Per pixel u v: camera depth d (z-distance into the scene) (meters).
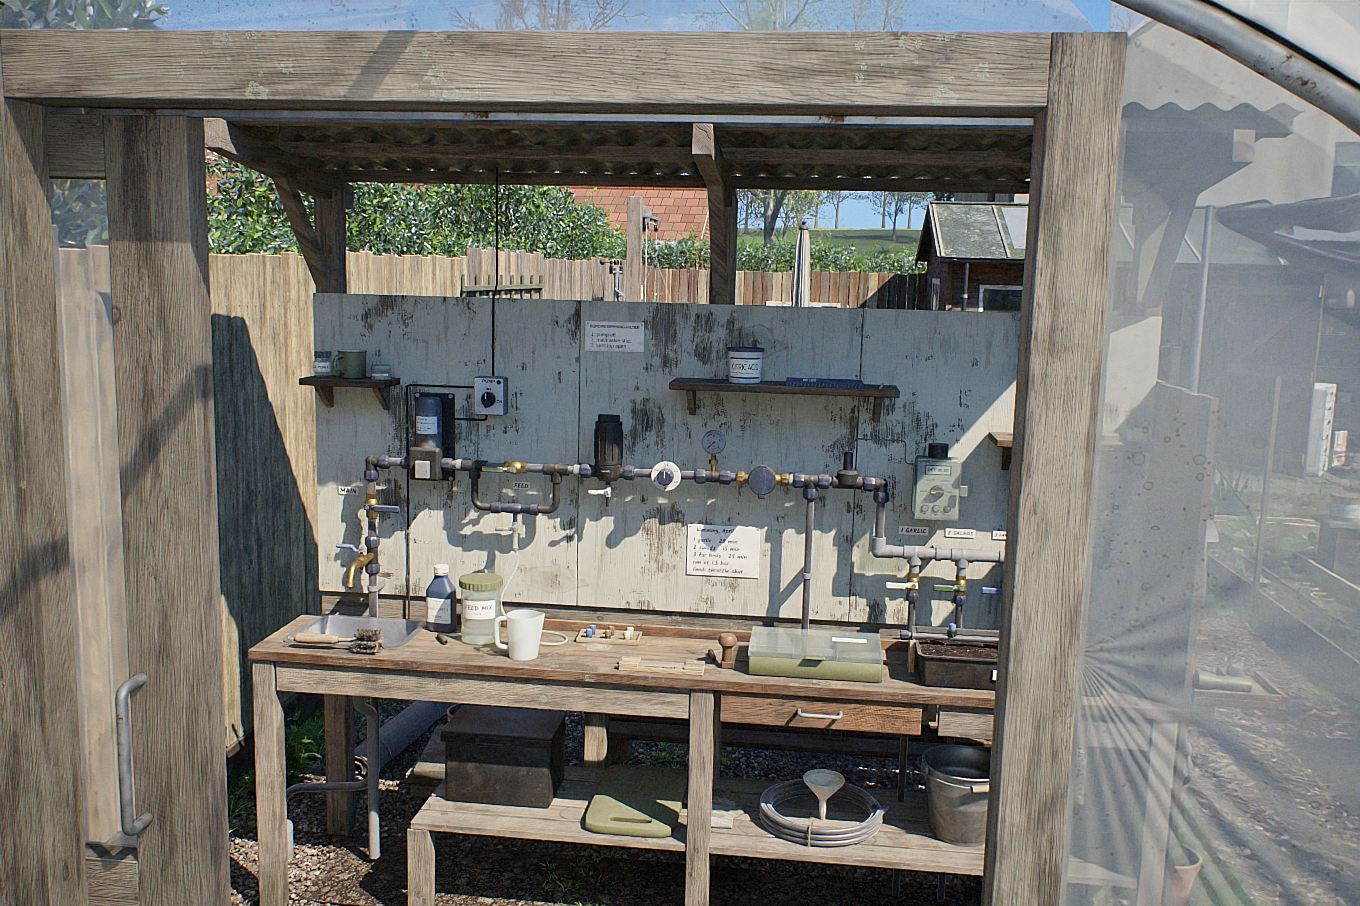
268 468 4.166
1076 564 1.179
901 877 3.509
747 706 2.989
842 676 2.990
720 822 3.163
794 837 3.084
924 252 14.502
